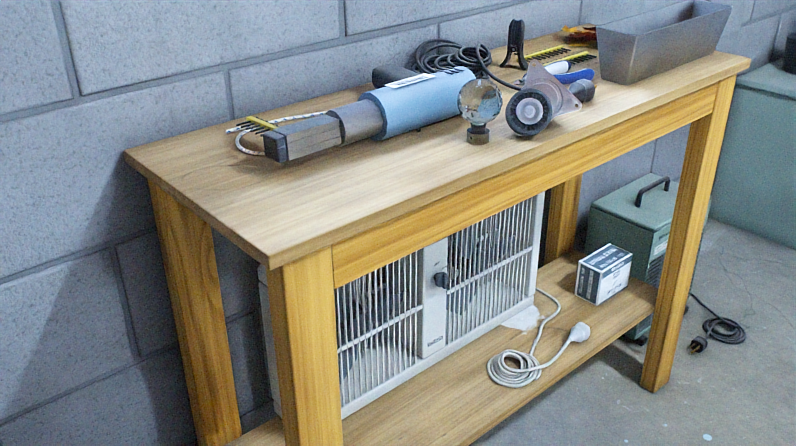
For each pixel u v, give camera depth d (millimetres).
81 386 1036
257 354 1238
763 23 2102
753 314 1855
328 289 796
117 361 1057
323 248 768
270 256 710
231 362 1205
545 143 955
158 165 895
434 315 1296
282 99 1084
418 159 907
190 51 960
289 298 761
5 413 969
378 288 1313
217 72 1000
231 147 944
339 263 795
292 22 1048
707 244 2162
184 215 980
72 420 1042
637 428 1509
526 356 1348
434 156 915
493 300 1417
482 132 946
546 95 971
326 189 834
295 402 829
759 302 1901
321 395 852
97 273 986
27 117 856
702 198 1389
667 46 1178
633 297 1547
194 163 900
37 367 976
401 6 1173
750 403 1572
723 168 2220
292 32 1054
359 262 816
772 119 2060
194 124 1002
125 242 999
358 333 1178
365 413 1247
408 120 949
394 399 1277
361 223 779
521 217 1373
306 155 920
